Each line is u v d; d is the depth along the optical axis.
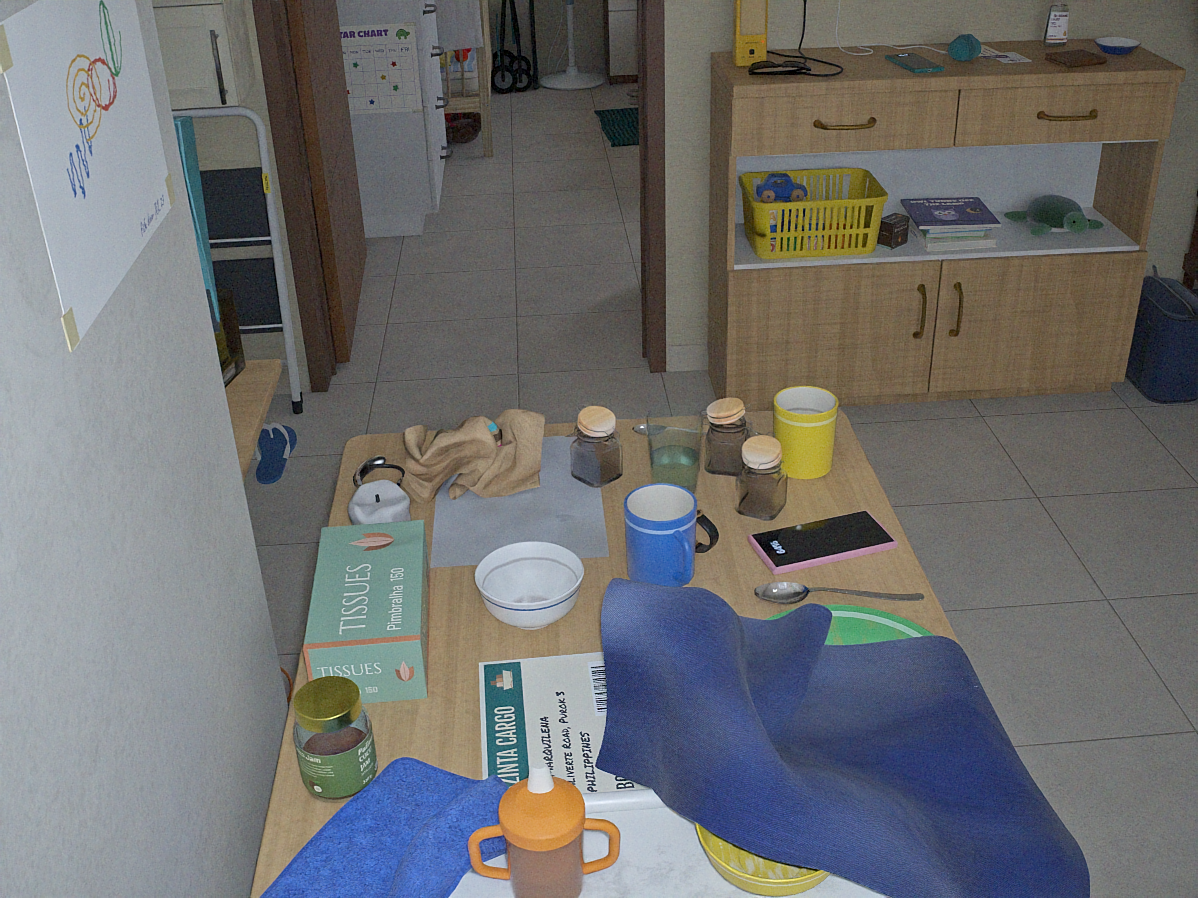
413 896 1.005
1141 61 2.952
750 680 1.214
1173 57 3.219
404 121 4.384
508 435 1.641
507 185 5.056
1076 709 2.315
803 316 3.150
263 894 1.064
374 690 1.273
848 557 1.472
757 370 3.217
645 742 1.141
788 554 1.470
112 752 0.863
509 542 1.526
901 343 3.206
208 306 1.195
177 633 1.033
